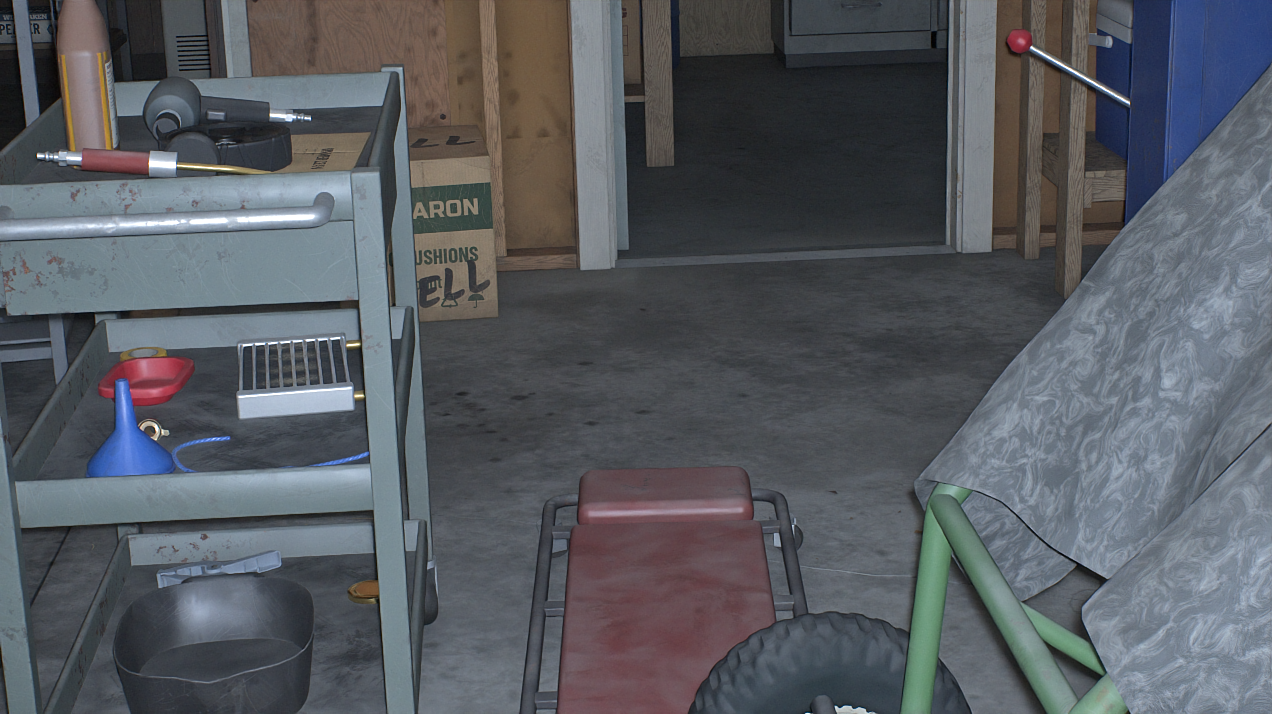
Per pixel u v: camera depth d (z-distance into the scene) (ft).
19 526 7.795
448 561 11.371
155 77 27.393
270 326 9.951
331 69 16.670
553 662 10.118
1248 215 6.372
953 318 15.609
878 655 7.660
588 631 9.564
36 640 10.532
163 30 26.103
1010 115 17.510
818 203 19.373
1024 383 6.680
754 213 19.059
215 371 9.577
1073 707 5.339
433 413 13.810
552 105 17.214
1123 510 6.425
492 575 11.168
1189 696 5.167
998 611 6.010
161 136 8.339
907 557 11.244
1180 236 6.517
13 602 7.795
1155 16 10.722
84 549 11.686
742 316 15.820
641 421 13.534
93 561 11.513
